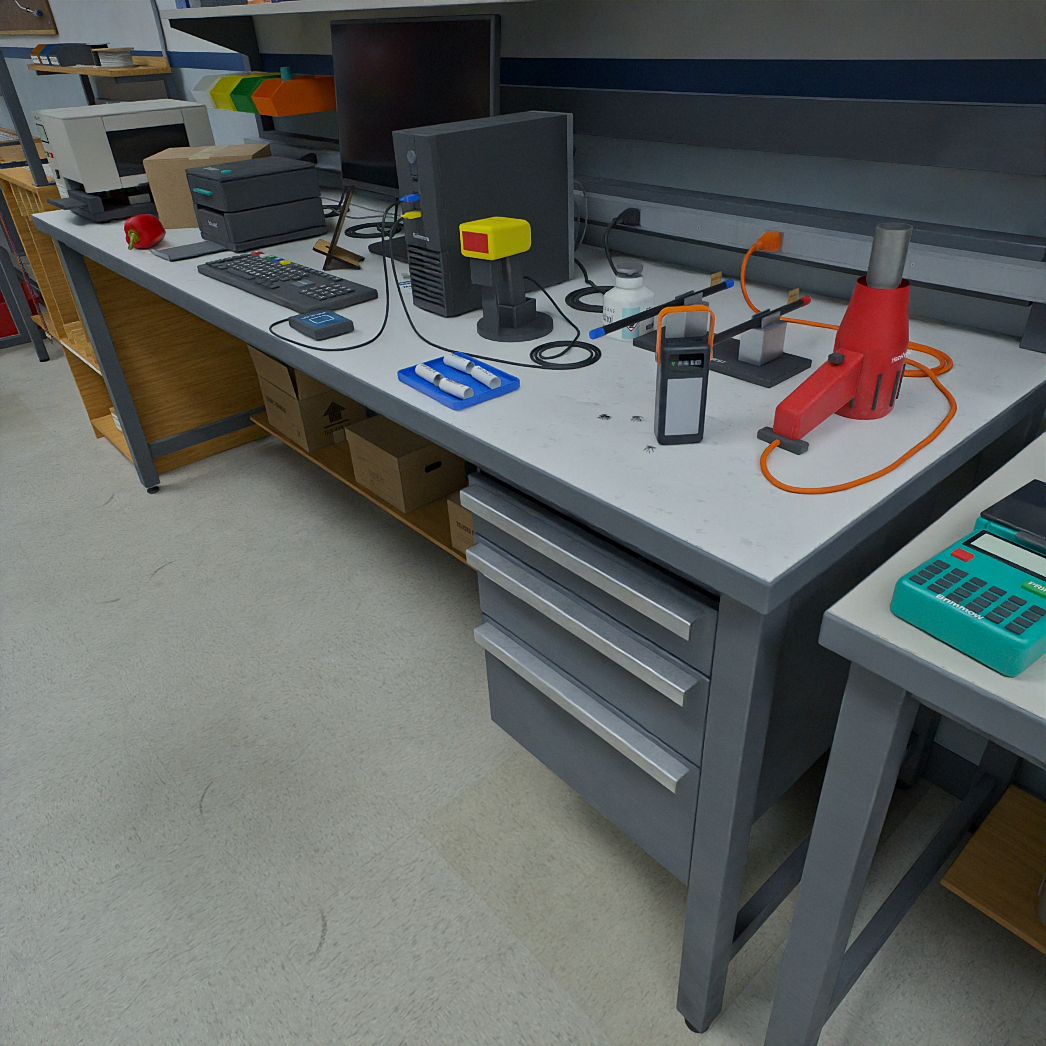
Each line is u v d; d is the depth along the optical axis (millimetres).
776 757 1106
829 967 916
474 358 1149
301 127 2420
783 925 1363
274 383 2569
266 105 2009
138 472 2672
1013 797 1372
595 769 1135
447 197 1248
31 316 3719
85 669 1983
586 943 1351
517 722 1265
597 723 1030
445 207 1253
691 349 863
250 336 1382
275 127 2537
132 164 2243
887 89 1169
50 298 2809
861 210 1263
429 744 1729
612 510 825
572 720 1129
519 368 1146
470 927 1383
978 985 1272
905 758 1484
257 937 1385
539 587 1036
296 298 1418
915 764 1523
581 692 1075
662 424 910
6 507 2675
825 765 1639
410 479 2189
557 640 1075
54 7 3579
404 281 1539
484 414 1020
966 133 1051
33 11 3686
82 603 2211
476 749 1712
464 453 1001
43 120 2068
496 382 1083
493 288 1196
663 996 1274
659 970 1308
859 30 1167
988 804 1436
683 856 1048
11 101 2183
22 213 2584
